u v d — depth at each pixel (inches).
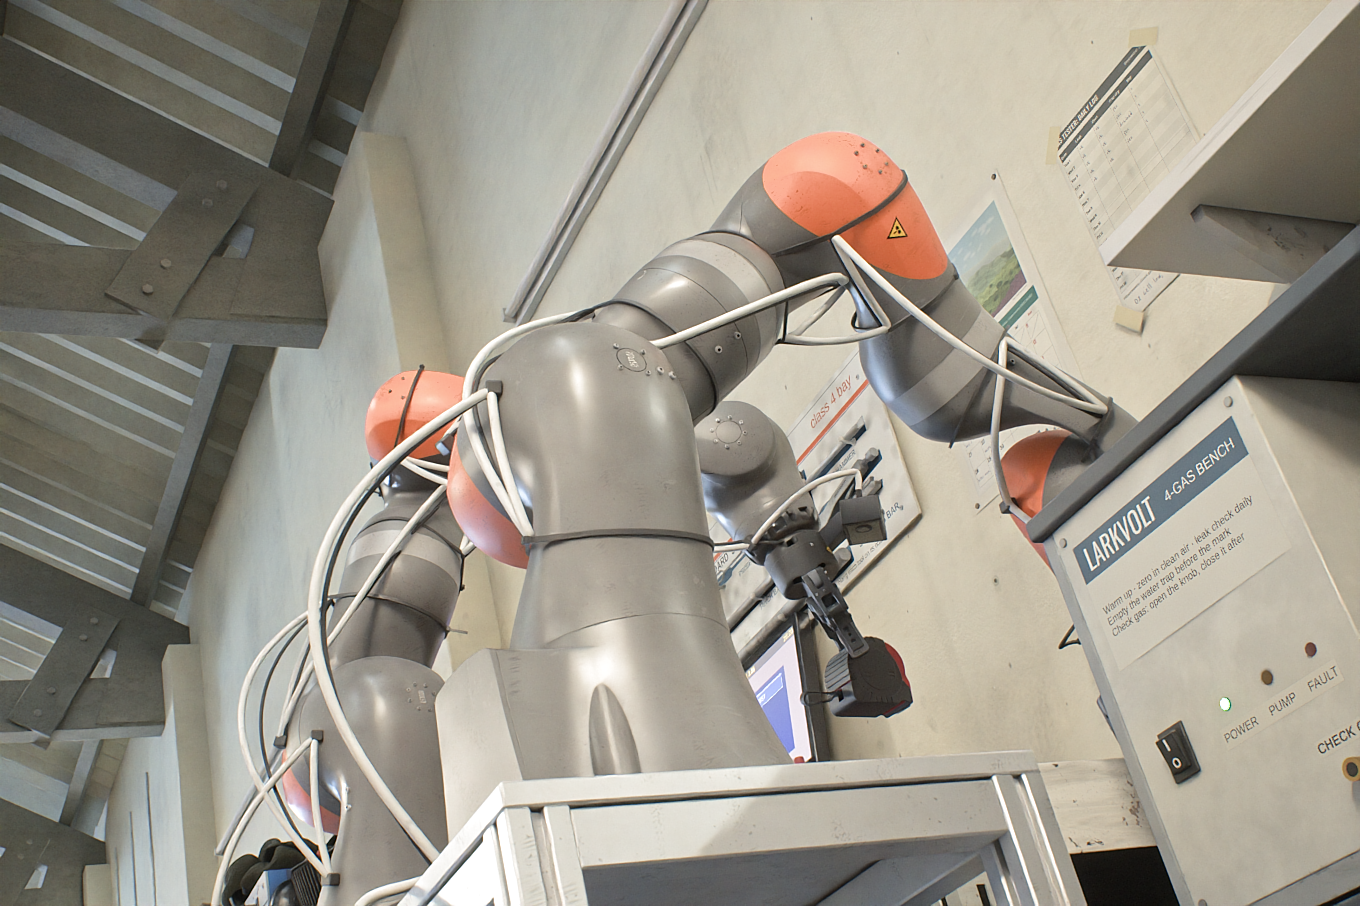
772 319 57.59
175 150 201.62
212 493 274.44
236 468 263.59
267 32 200.38
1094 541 52.33
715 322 54.33
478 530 52.29
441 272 175.52
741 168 117.04
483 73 165.70
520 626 47.33
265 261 197.09
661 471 48.05
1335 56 59.07
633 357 49.54
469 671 45.18
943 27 95.81
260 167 205.46
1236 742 46.78
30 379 263.61
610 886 43.64
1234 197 65.48
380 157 184.86
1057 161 86.35
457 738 45.34
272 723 236.74
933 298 61.84
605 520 46.97
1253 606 46.39
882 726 99.18
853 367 102.36
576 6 144.81
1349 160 64.98
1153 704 49.79
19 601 285.07
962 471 92.78
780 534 74.16
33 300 182.11
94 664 289.22
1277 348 46.57
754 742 44.28
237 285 194.14
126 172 198.05
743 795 39.38
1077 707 83.69
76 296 184.58
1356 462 47.27
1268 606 45.91
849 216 60.51
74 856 371.68
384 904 63.72
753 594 111.00
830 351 105.72
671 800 38.53
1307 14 71.80
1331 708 43.87
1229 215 65.69
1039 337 87.16
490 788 43.48
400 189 183.39
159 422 265.33
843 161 60.53
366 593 72.36
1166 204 64.89
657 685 44.55
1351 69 59.93
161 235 192.70
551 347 49.65
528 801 36.77
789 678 104.73
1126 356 81.28
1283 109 61.14
